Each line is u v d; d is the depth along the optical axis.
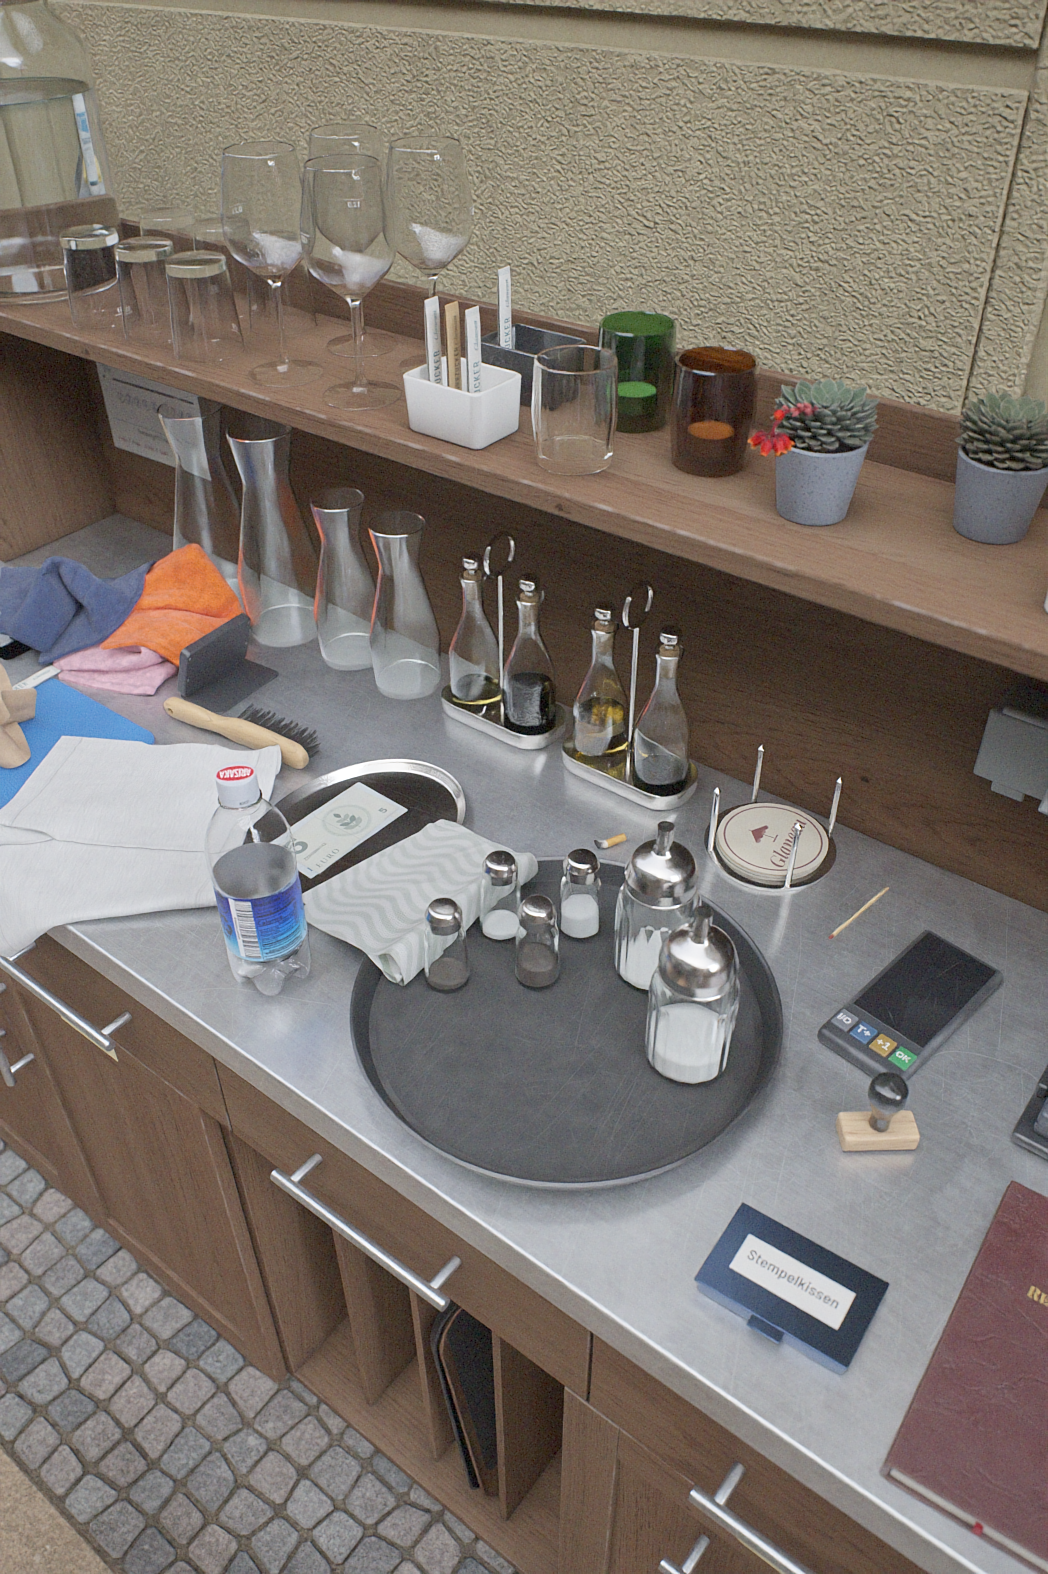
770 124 1.009
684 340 1.164
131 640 1.419
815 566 0.864
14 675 1.455
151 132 1.475
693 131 1.054
